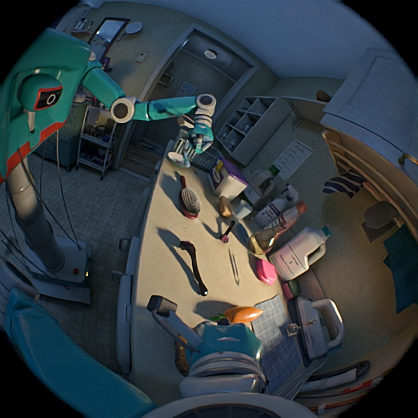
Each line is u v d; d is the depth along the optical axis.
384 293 0.143
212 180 0.653
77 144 0.973
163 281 0.229
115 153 1.447
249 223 0.624
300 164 0.681
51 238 0.326
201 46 1.153
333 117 0.263
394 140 0.091
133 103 0.327
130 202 1.417
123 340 0.229
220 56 1.288
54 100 0.096
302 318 0.312
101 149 1.263
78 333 0.338
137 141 2.324
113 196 1.307
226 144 1.293
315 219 0.532
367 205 0.320
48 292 0.313
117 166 1.563
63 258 0.459
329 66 0.381
